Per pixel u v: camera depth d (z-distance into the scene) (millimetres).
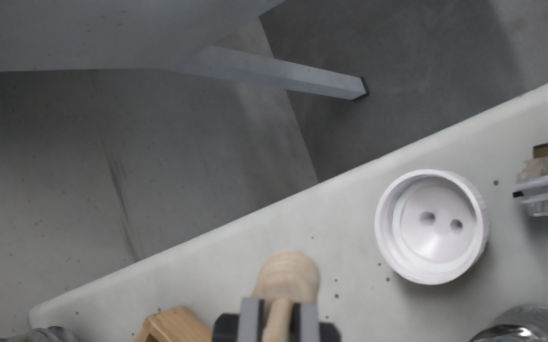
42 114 872
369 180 510
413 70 1266
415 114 1267
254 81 1043
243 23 790
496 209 462
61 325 690
